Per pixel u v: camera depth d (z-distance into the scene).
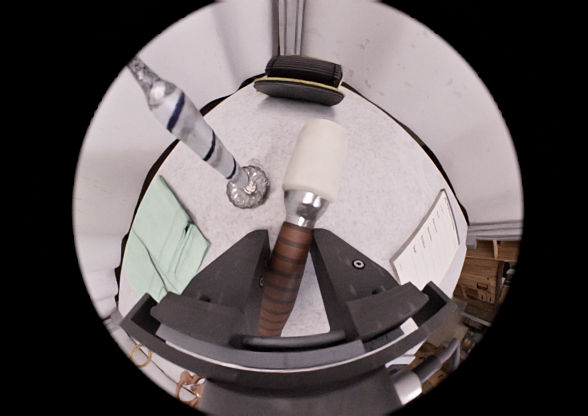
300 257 0.081
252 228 0.115
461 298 0.758
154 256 0.093
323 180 0.077
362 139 0.138
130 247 0.080
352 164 0.131
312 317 0.105
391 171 0.135
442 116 0.089
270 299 0.073
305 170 0.077
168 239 0.096
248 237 0.085
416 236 0.116
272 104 0.138
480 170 0.075
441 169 0.514
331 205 0.123
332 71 0.083
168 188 0.102
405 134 0.152
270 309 0.072
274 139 0.129
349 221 0.122
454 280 0.121
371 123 0.146
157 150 0.107
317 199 0.081
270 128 0.131
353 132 0.139
